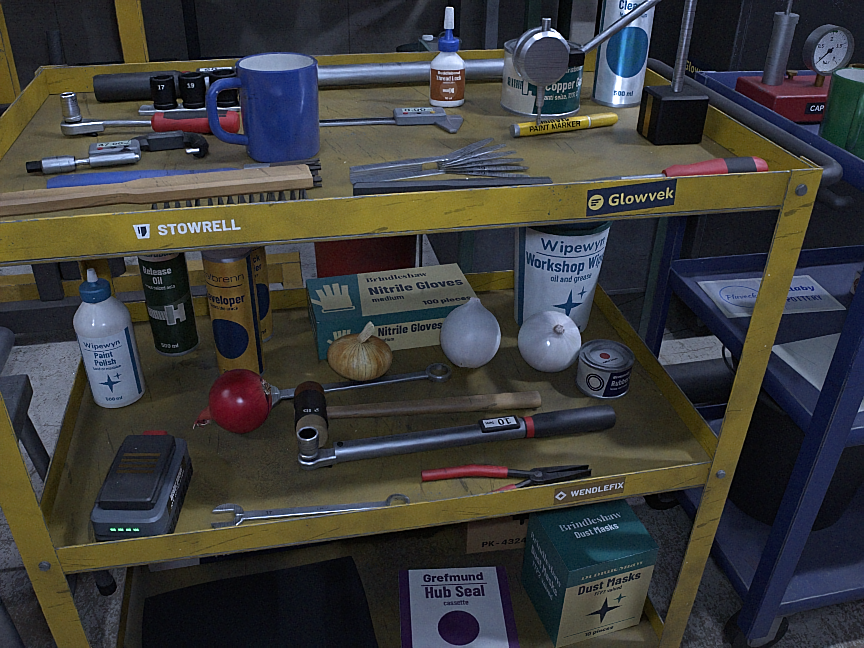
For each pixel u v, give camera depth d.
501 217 0.680
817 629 1.317
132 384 1.020
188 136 0.830
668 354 2.031
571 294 1.138
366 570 1.252
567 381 1.094
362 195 0.645
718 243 1.883
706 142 0.883
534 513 1.138
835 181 0.754
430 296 1.157
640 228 1.805
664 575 1.418
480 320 1.072
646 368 1.114
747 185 0.714
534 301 1.158
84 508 0.870
